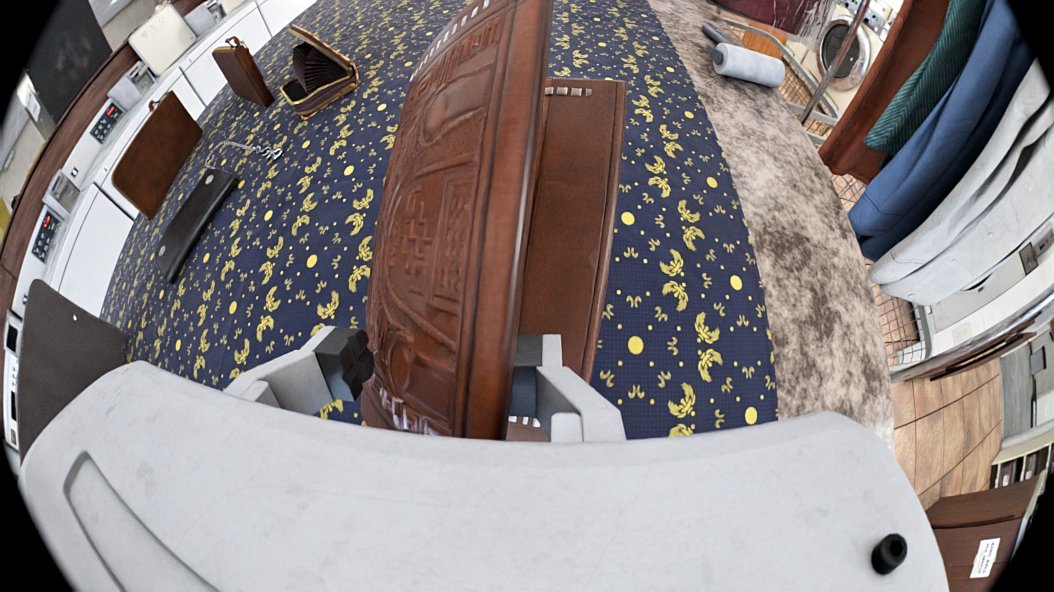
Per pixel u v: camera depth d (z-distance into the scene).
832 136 0.368
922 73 0.145
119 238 0.653
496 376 0.069
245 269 0.257
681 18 0.468
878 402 0.188
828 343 0.217
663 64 0.377
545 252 0.130
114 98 0.584
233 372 0.215
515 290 0.069
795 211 0.274
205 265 0.262
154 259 0.272
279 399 0.074
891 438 0.171
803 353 0.215
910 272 0.271
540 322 0.130
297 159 0.317
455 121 0.081
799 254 0.253
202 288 0.250
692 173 0.289
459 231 0.076
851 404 0.192
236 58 0.286
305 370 0.081
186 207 0.281
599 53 0.385
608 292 0.240
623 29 0.425
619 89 0.123
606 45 0.396
